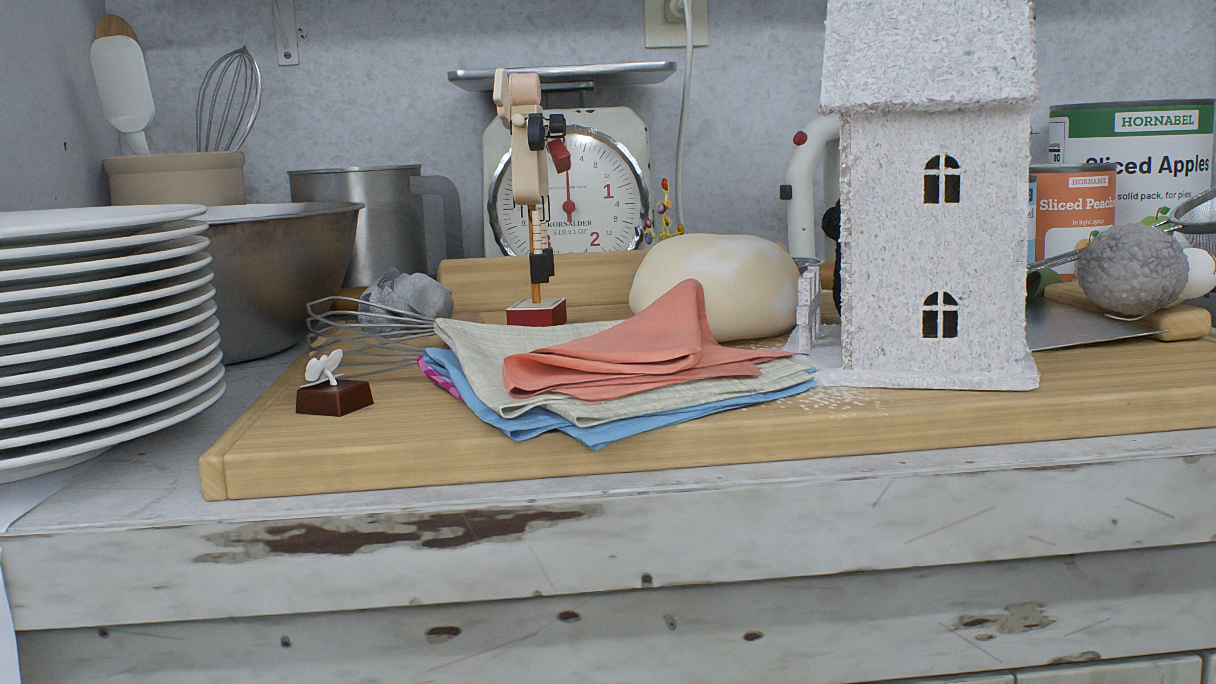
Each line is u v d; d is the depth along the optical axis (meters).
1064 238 0.960
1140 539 0.489
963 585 0.519
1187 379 0.533
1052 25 1.157
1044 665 0.543
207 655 0.494
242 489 0.476
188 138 1.105
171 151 1.105
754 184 1.162
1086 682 0.538
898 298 0.544
